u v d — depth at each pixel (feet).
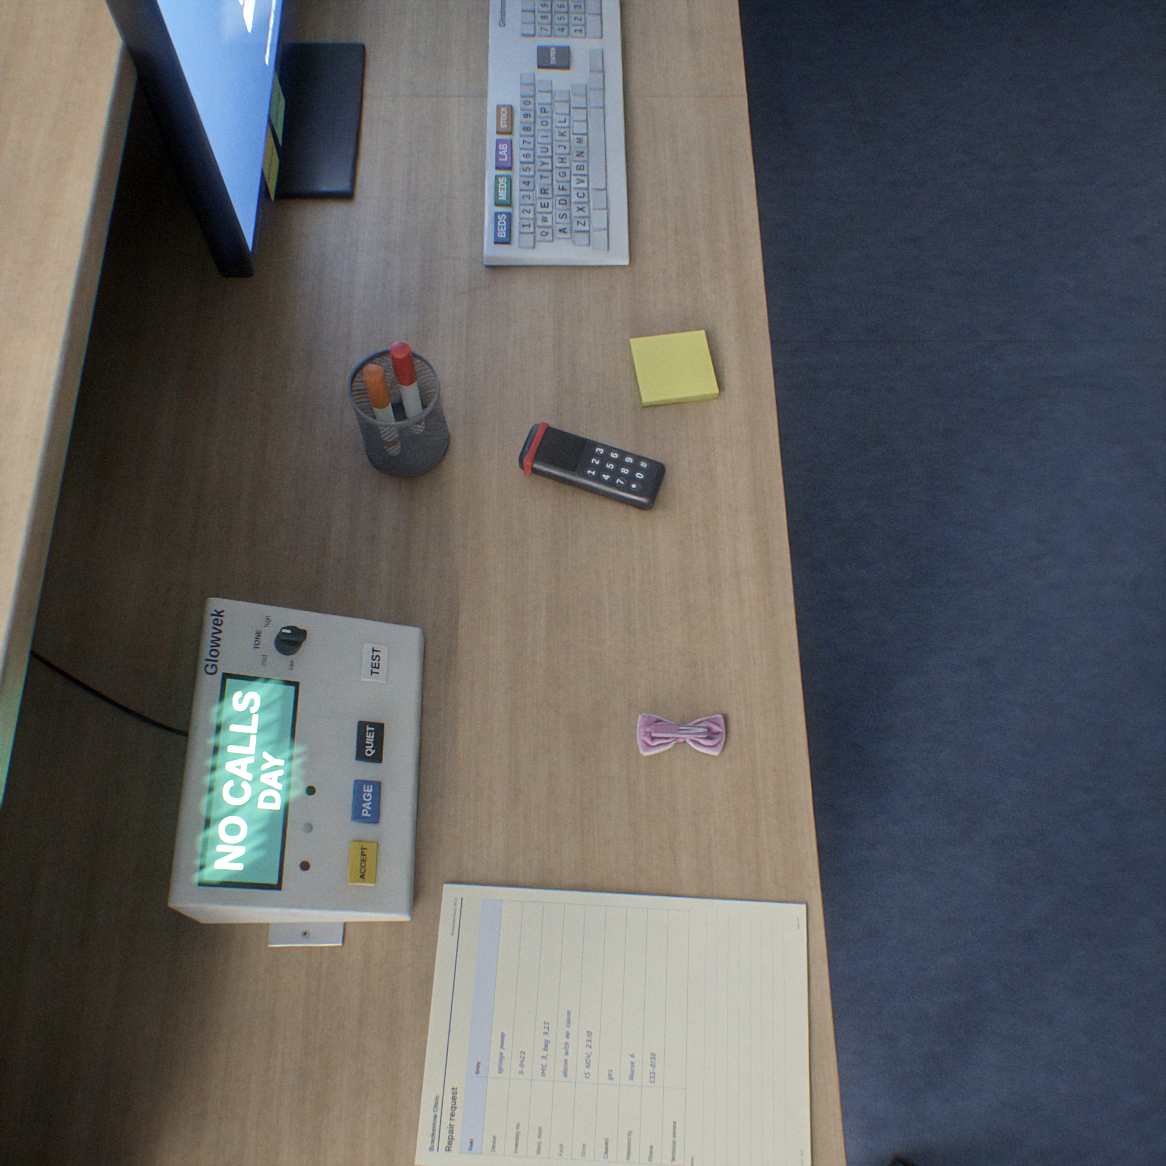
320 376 3.856
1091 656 6.145
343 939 3.144
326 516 3.651
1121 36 7.955
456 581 3.569
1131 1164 5.183
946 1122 5.239
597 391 3.850
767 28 7.932
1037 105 7.691
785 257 7.159
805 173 7.428
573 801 3.304
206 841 2.944
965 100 7.699
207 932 3.146
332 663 3.260
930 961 5.515
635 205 4.165
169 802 3.284
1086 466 6.604
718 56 4.461
